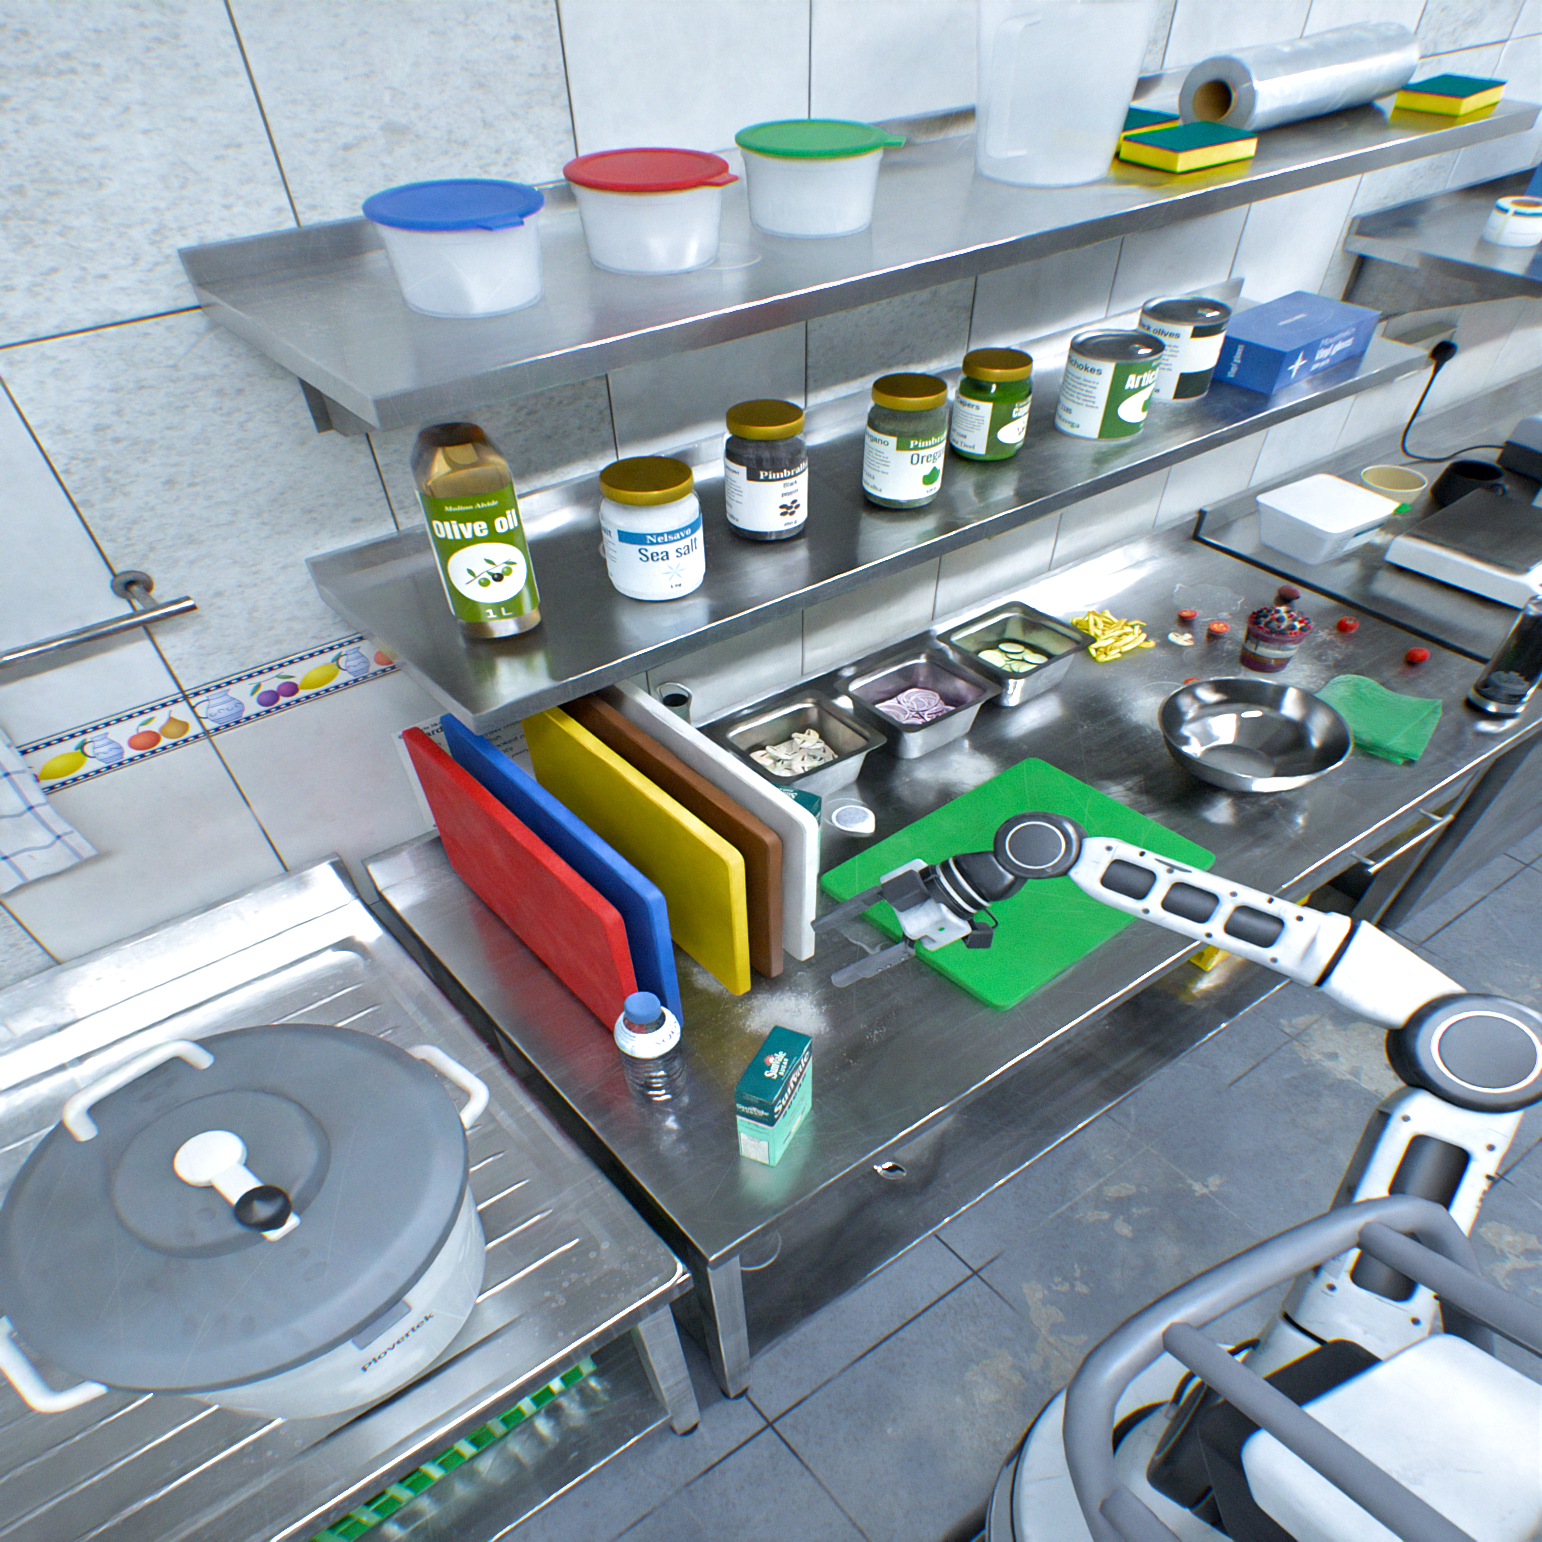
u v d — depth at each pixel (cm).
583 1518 169.4
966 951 141.8
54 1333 84.2
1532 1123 216.5
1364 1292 88.5
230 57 86.8
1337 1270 89.3
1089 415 139.5
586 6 98.7
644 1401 164.0
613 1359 168.2
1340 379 155.0
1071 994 138.9
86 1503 99.9
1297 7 147.0
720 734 161.2
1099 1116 199.0
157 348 96.9
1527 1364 184.5
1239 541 216.7
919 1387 182.6
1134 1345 49.2
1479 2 167.2
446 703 106.3
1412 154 128.7
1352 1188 96.1
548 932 130.4
